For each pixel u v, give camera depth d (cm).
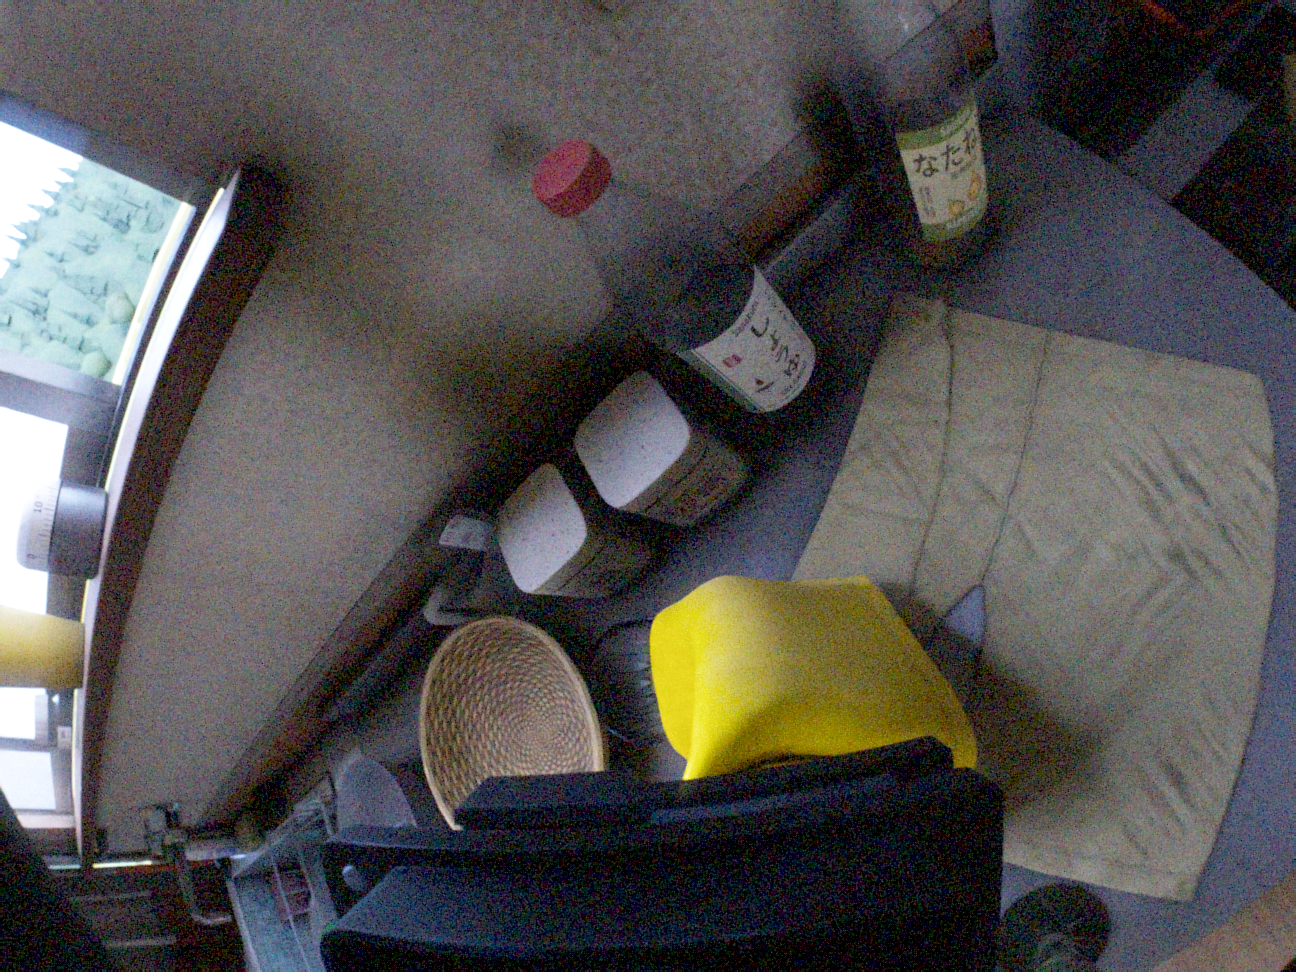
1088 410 29.8
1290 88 15.0
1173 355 26.8
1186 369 26.1
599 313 39.3
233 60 16.2
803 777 8.2
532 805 8.5
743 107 30.5
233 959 126.1
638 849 6.7
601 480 38.4
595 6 22.0
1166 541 25.5
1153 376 27.5
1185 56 37.5
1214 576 23.2
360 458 38.6
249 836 81.0
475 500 48.8
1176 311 26.9
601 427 39.4
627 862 6.6
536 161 28.0
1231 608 22.1
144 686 43.9
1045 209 33.4
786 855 6.4
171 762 58.2
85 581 33.7
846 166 38.2
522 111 25.2
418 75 21.2
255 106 18.3
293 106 19.3
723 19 25.0
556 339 39.4
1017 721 28.8
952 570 33.4
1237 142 26.2
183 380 19.4
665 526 47.2
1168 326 27.2
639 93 27.1
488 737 52.2
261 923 92.6
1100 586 27.6
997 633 30.9
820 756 17.4
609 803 8.4
